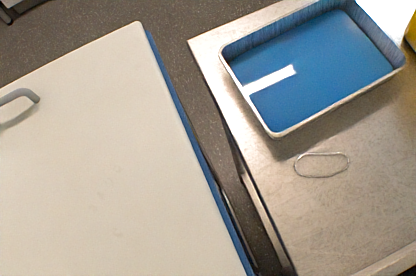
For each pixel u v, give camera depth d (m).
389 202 0.436
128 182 0.424
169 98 0.460
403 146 0.460
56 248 0.406
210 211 0.395
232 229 0.407
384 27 0.535
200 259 0.376
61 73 0.506
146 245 0.391
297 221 0.448
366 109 0.489
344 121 0.488
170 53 1.638
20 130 0.480
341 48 0.526
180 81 1.571
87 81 0.491
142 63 0.487
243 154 0.494
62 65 0.511
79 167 0.442
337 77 0.509
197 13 1.705
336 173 0.459
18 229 0.423
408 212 0.427
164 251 0.386
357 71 0.507
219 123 1.464
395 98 0.488
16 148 0.470
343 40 0.531
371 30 0.512
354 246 0.424
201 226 0.390
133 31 0.512
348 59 0.517
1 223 0.430
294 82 0.517
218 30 0.582
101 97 0.477
